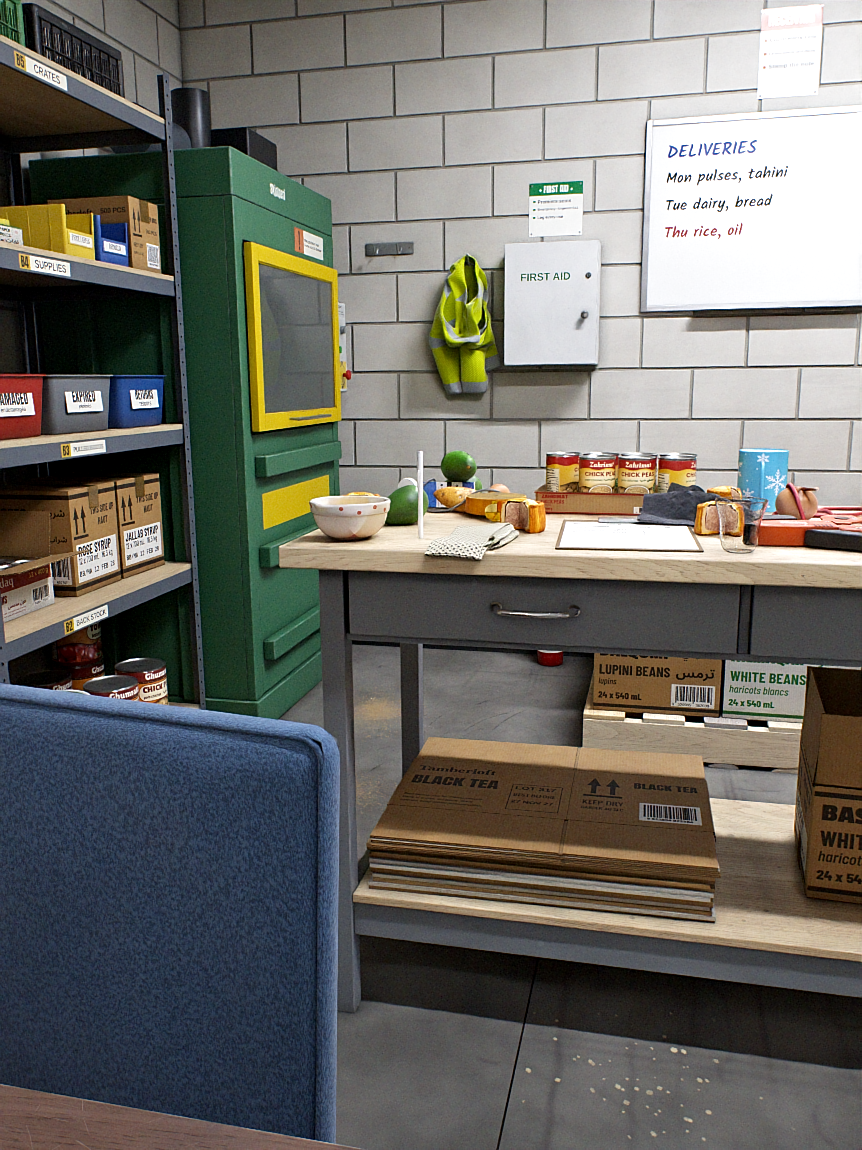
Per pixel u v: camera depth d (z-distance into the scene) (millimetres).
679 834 1770
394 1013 1830
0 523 2572
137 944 845
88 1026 869
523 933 1726
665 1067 1679
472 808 1886
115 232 2726
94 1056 870
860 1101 1596
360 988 1861
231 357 3037
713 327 3785
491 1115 1574
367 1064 1694
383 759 3056
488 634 1619
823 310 3682
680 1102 1598
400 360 4096
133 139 2890
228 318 3012
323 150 3998
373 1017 1819
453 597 1620
